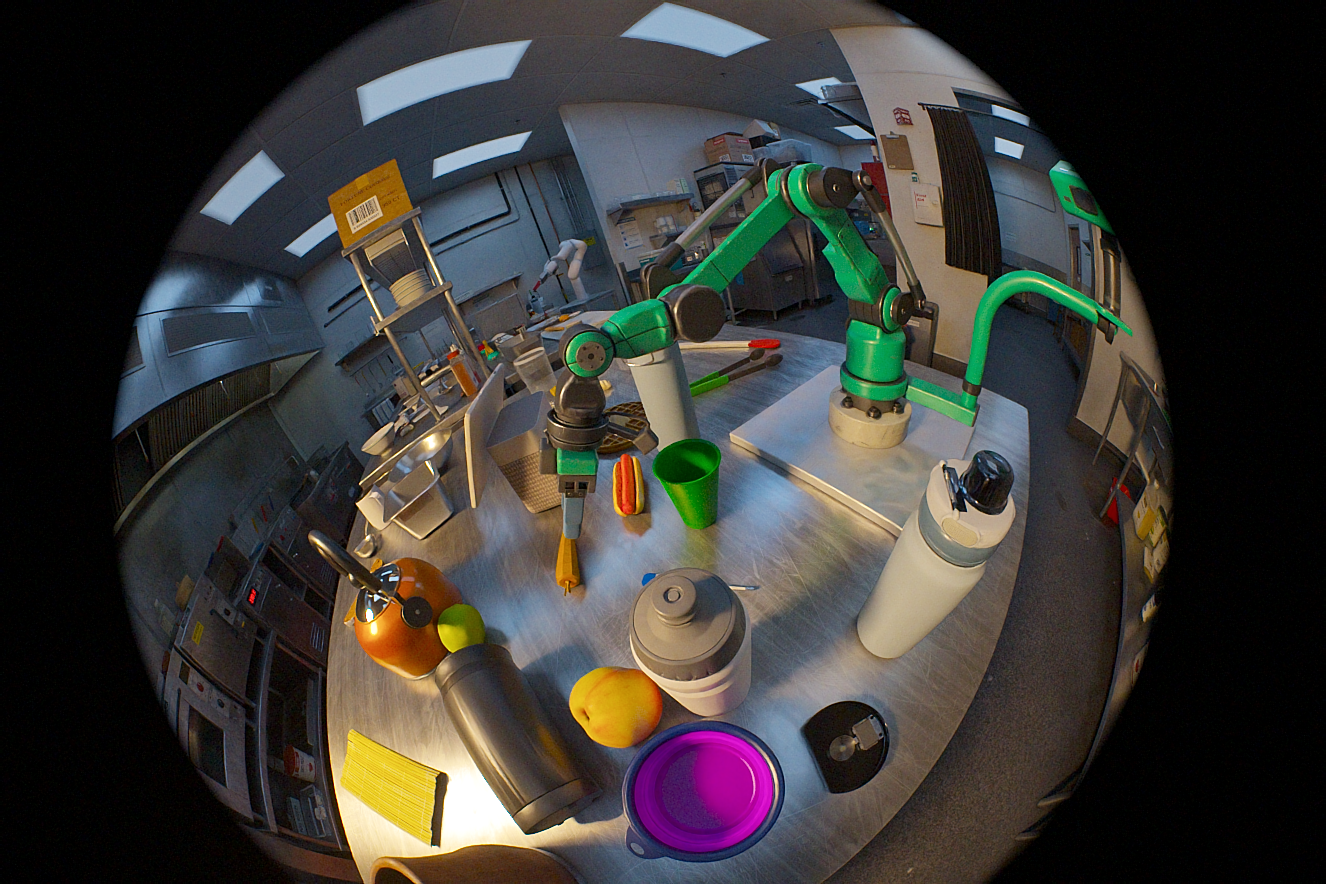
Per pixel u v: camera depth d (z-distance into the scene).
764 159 0.219
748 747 0.197
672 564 0.400
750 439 0.510
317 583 1.568
